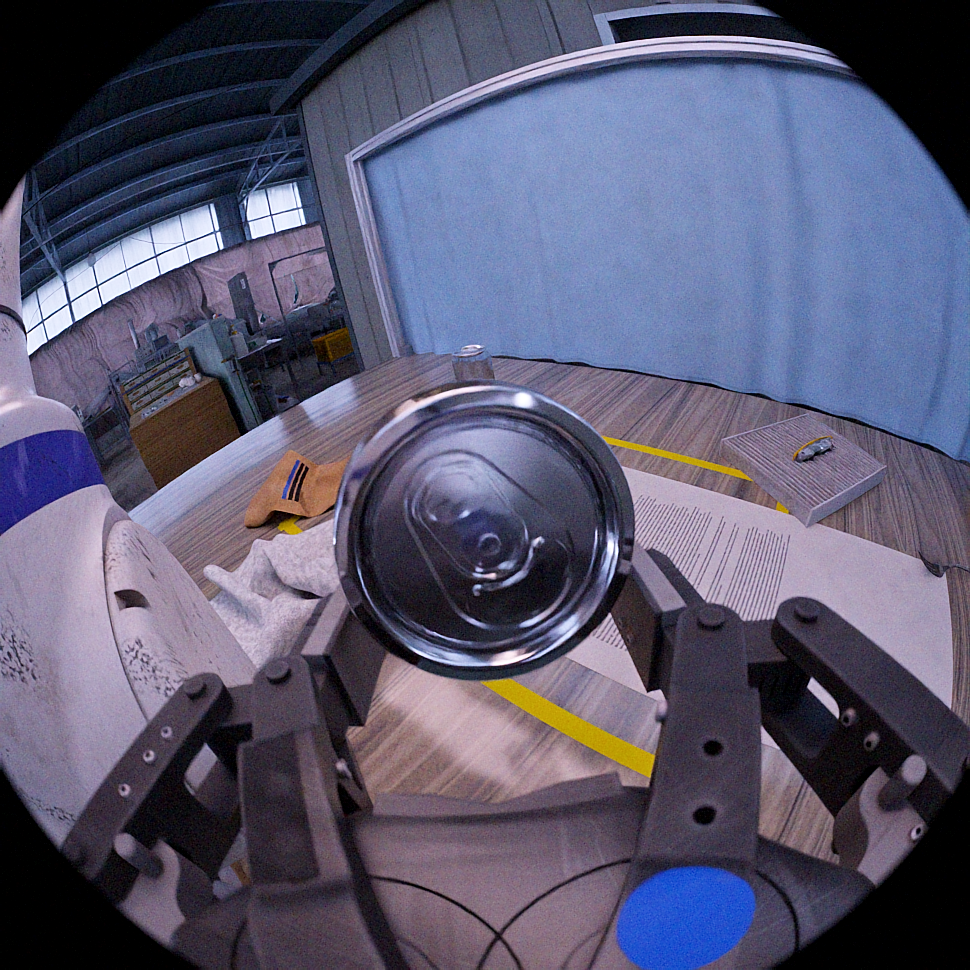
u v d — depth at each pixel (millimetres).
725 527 451
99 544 94
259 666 356
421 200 1009
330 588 424
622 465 603
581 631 81
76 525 88
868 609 289
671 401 755
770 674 53
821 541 387
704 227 612
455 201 935
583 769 267
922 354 396
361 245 1692
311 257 8240
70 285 4067
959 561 259
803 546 391
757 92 332
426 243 1097
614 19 481
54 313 3955
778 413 653
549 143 690
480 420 78
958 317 287
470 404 71
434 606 81
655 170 588
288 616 400
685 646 57
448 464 76
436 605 81
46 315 3819
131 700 73
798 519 426
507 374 1025
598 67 472
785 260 530
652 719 289
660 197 622
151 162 3249
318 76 1064
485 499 78
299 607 414
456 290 1127
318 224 8050
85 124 1204
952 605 225
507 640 84
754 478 505
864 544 358
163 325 6091
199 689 56
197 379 3120
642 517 499
